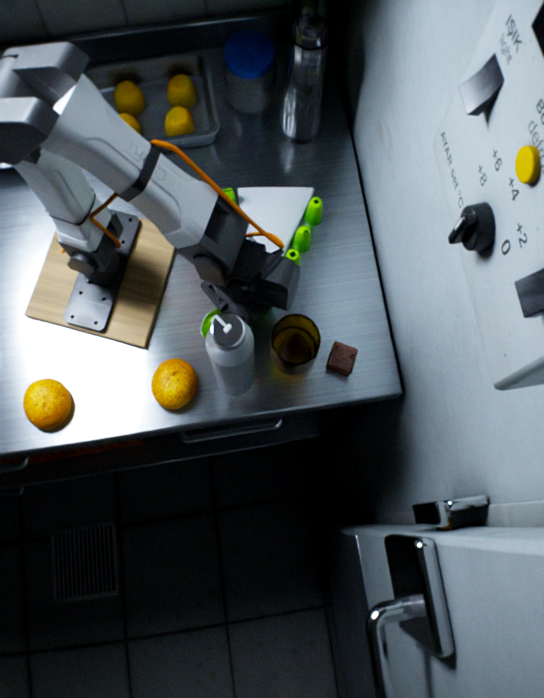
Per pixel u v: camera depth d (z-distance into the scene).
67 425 0.842
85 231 0.710
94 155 0.517
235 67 0.915
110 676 1.527
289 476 1.689
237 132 0.993
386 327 0.897
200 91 1.012
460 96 0.417
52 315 0.877
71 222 0.689
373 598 0.967
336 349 0.859
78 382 0.860
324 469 1.697
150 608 1.580
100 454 1.465
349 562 1.176
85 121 0.502
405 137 0.739
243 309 0.784
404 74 0.712
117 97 0.966
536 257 0.342
